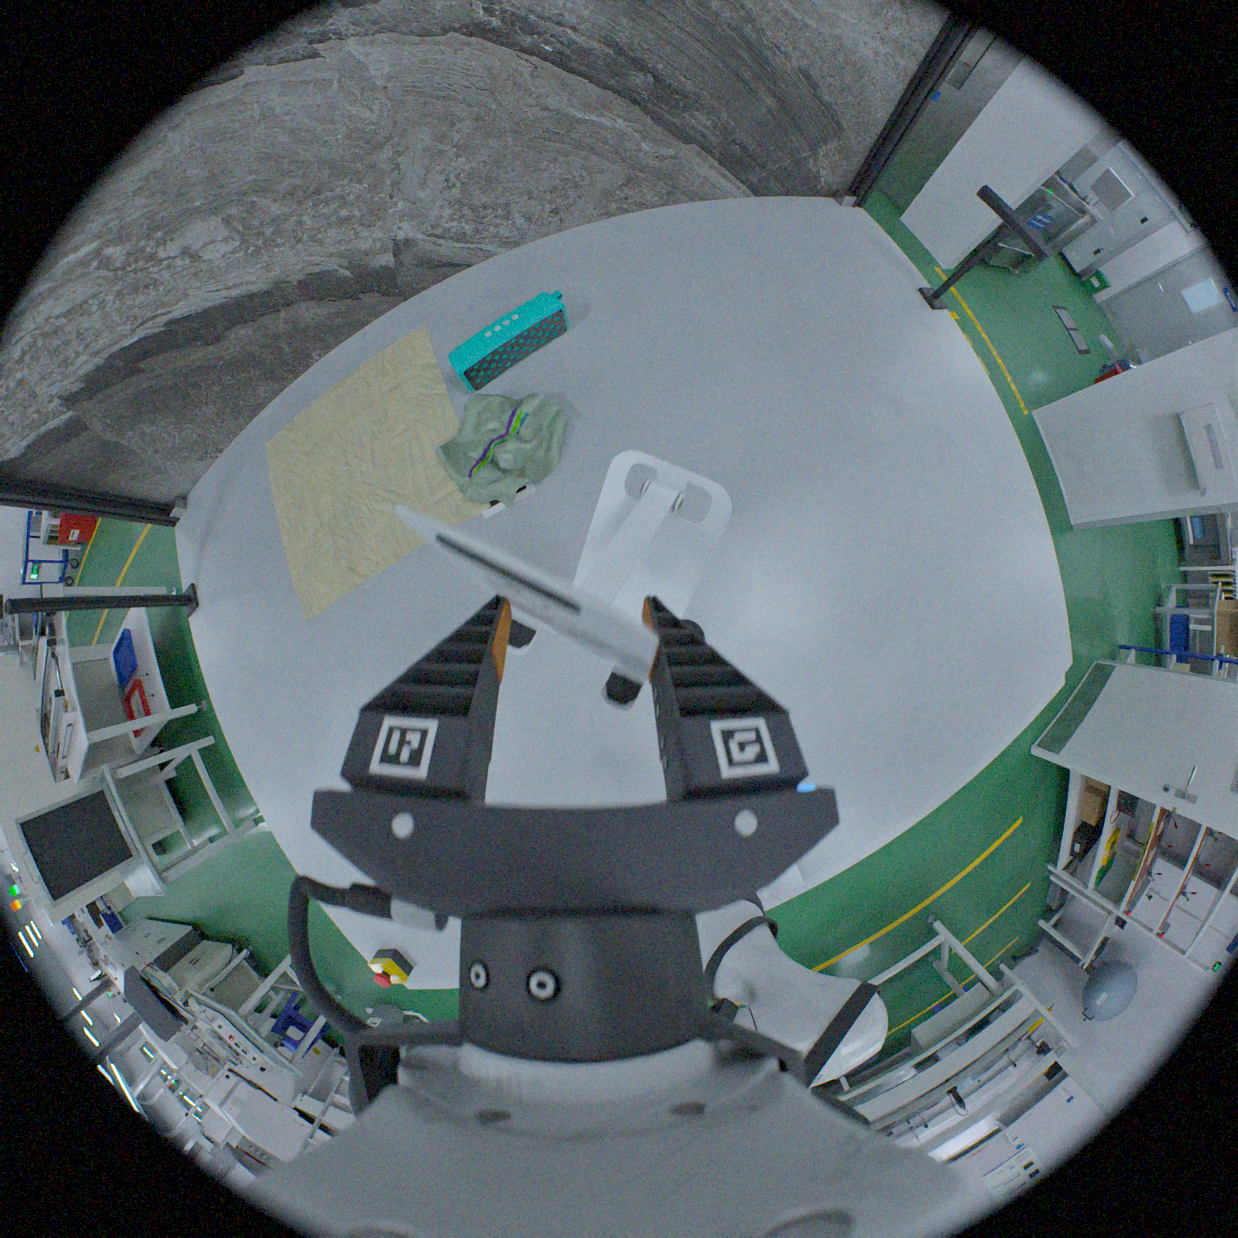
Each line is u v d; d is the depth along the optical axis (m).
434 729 0.101
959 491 0.522
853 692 0.539
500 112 0.196
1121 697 0.938
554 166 0.331
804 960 1.346
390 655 0.529
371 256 0.356
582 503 0.520
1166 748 0.515
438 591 0.524
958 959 1.400
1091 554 1.250
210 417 0.402
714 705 0.129
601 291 0.498
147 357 0.186
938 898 1.345
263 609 0.521
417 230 0.355
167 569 1.198
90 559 1.160
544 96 0.187
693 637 0.149
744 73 0.161
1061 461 1.156
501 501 0.512
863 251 0.490
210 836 1.292
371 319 0.486
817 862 0.557
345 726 0.534
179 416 0.335
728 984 0.294
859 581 0.530
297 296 0.334
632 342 0.506
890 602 0.532
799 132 0.288
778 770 0.103
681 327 0.504
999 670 0.542
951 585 0.532
